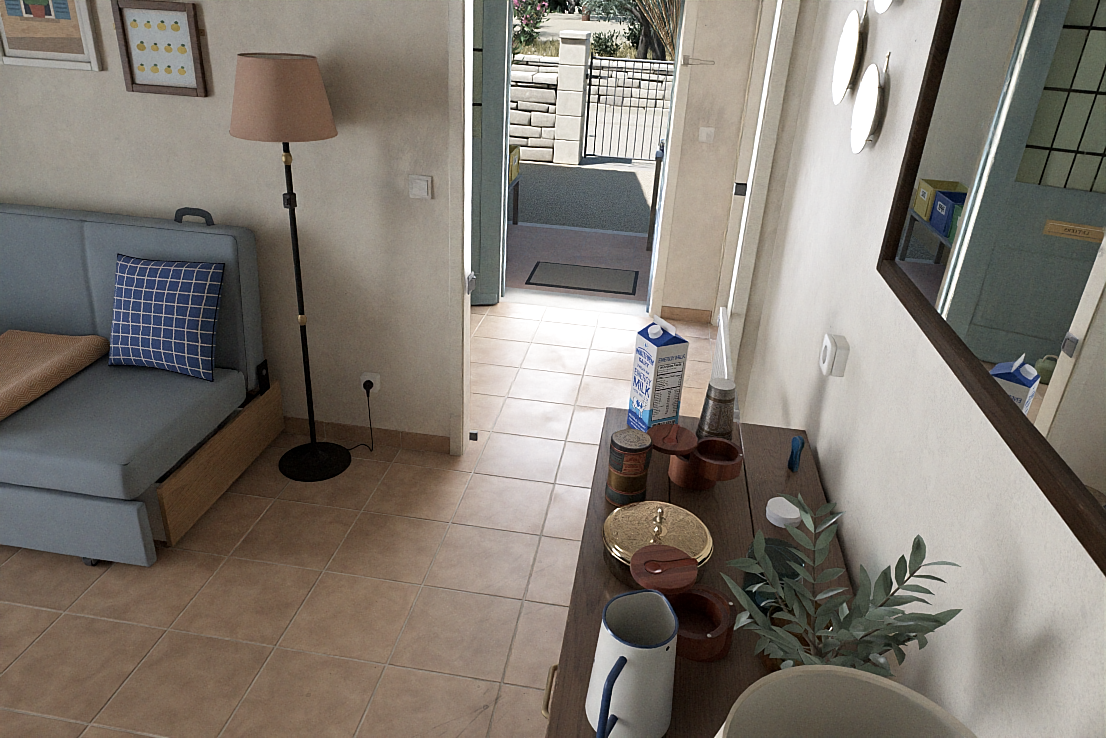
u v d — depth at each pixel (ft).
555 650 7.398
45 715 6.460
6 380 8.427
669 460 5.324
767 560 2.784
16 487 7.791
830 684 2.013
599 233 20.835
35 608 7.534
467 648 7.362
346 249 9.425
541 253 18.916
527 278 17.172
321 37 8.408
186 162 9.261
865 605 2.683
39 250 9.374
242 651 7.182
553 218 22.042
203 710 6.580
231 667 7.008
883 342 4.318
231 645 7.240
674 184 14.258
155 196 9.513
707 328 15.061
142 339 8.785
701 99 13.604
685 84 13.503
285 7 8.332
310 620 7.578
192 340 8.756
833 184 6.015
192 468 8.426
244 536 8.680
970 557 2.952
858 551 4.338
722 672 3.642
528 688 6.981
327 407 10.451
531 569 8.438
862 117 5.038
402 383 10.111
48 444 7.614
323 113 8.050
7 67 9.097
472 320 14.786
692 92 13.578
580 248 19.476
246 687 6.818
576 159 29.269
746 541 4.551
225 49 8.620
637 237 20.680
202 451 8.588
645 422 5.499
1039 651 2.408
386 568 8.318
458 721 6.618
